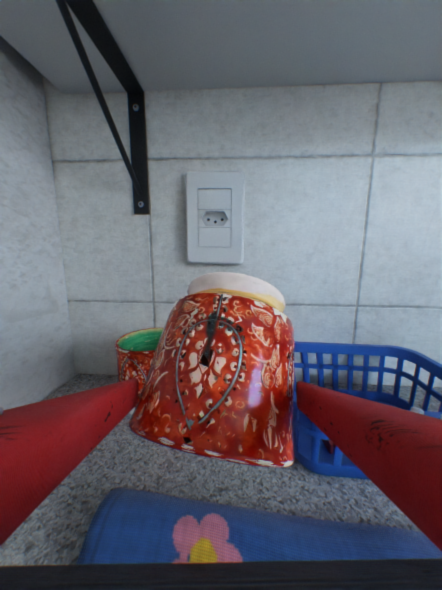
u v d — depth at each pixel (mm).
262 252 313
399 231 298
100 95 212
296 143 288
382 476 56
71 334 351
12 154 254
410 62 243
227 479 189
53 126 302
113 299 337
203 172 288
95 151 304
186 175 291
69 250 329
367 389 320
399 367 279
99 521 142
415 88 271
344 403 78
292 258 312
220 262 306
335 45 224
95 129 299
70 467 60
